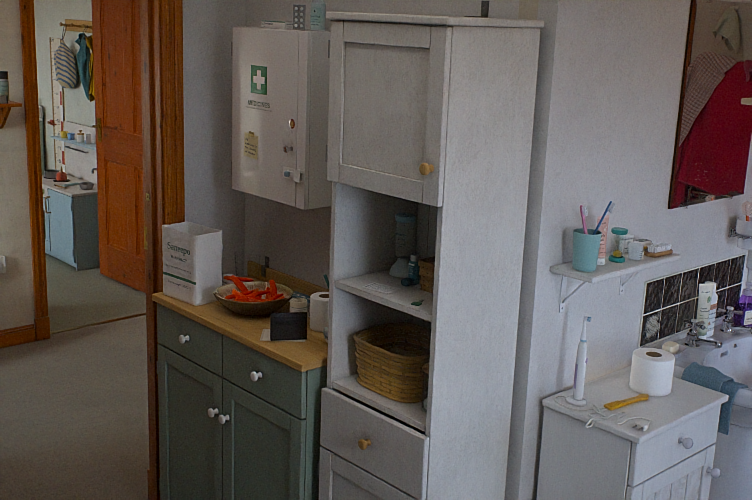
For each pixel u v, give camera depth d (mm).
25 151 4862
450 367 2328
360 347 2546
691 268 2977
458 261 2268
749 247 3056
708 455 2628
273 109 2882
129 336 5217
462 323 2325
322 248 3079
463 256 2277
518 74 2279
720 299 3144
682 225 2893
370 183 2339
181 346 3066
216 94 3204
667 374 2571
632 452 2359
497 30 2197
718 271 3094
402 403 2469
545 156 2368
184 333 3041
